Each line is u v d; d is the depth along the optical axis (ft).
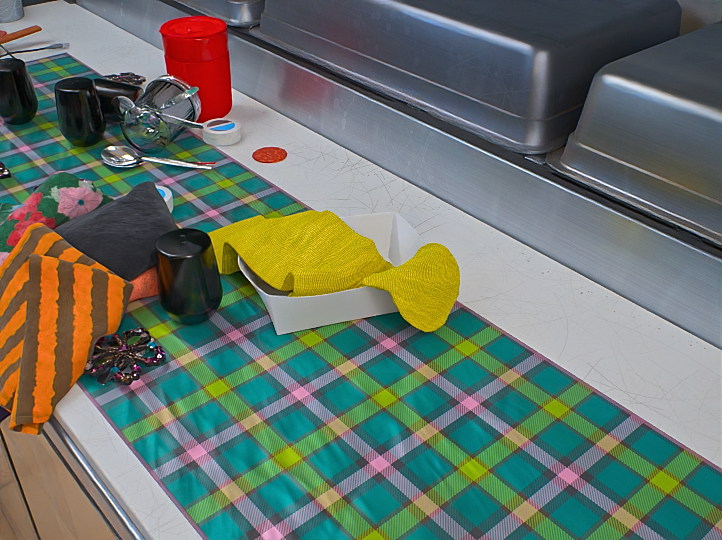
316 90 3.377
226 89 3.445
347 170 3.140
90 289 2.211
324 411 2.042
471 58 2.757
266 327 2.323
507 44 2.634
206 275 2.219
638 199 2.384
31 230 2.308
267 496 1.818
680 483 1.854
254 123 3.501
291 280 2.191
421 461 1.906
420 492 1.829
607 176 2.449
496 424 2.007
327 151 3.277
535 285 2.507
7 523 5.334
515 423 2.010
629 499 1.816
